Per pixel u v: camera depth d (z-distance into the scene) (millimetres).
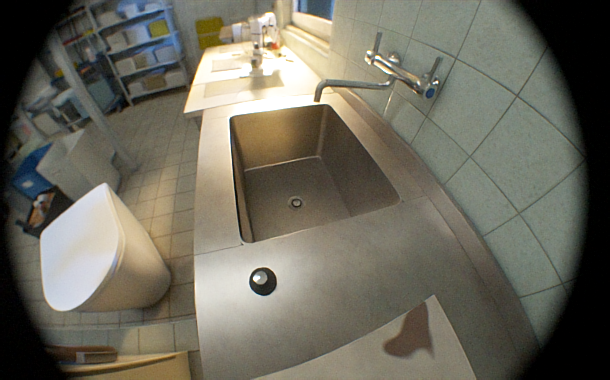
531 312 203
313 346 257
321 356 247
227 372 227
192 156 1800
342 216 739
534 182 205
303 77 927
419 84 335
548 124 164
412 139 471
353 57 619
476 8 201
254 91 807
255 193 795
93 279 523
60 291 465
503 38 184
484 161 293
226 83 868
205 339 254
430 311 281
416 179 469
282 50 1292
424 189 448
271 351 251
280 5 1241
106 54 1794
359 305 295
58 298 447
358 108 657
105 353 315
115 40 1775
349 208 742
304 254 351
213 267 328
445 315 273
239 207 465
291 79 904
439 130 381
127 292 673
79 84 905
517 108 207
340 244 364
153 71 2516
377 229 385
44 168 882
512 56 184
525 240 227
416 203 429
